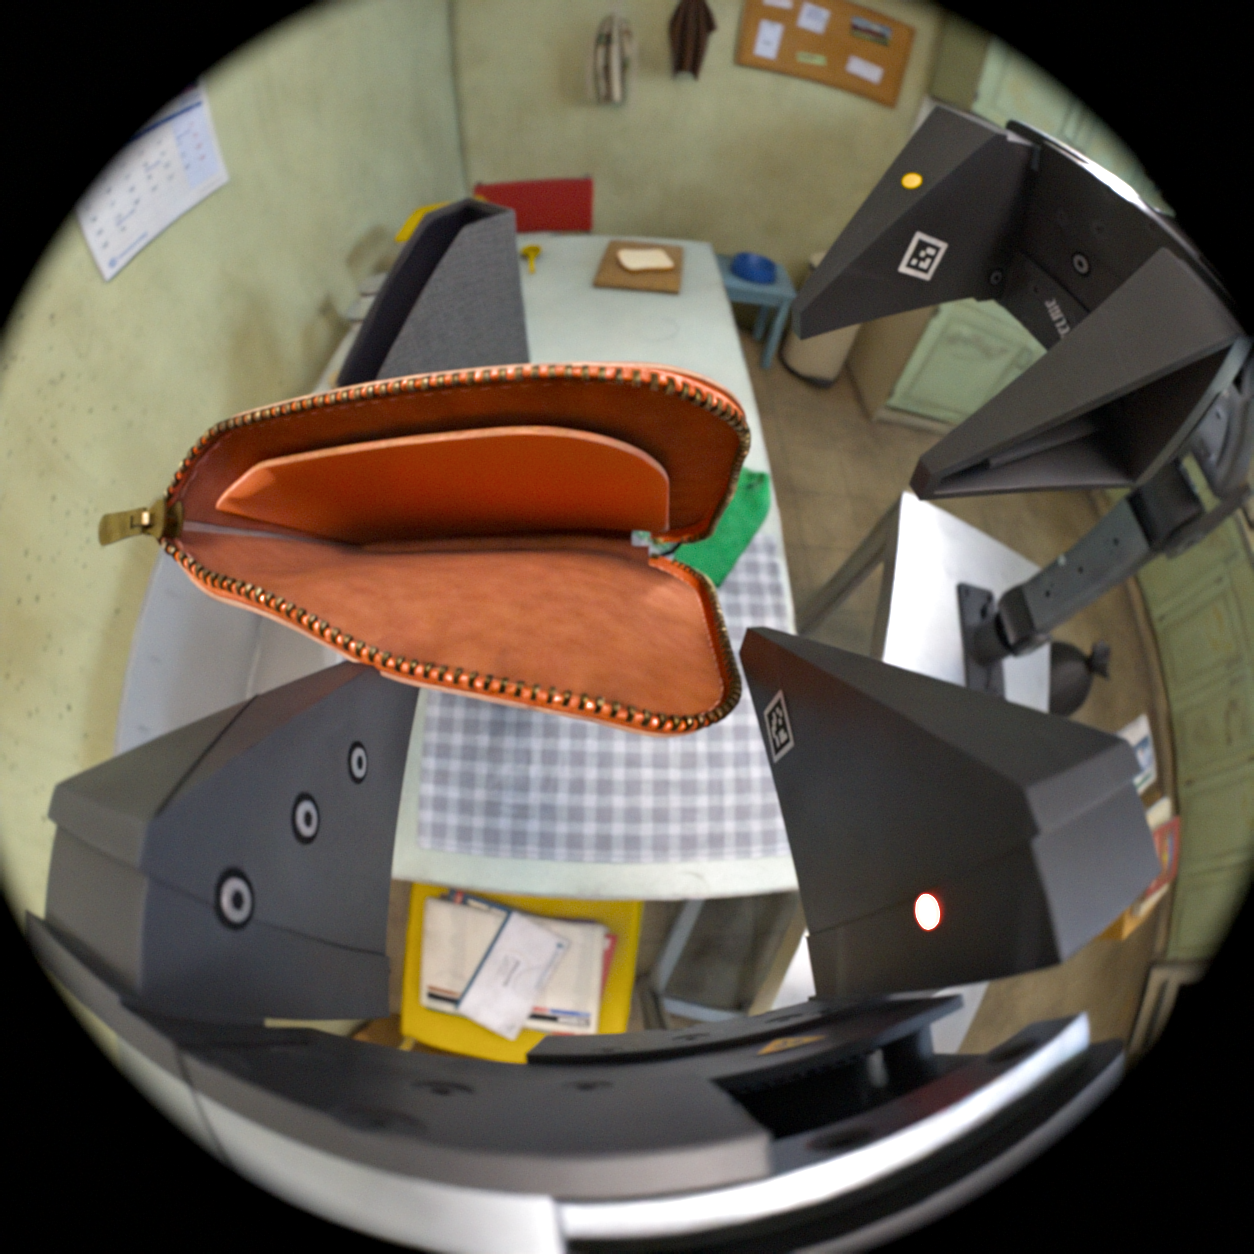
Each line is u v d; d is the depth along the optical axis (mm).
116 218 160
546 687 98
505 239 435
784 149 1139
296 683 75
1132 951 821
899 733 56
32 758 189
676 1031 65
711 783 492
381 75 508
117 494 344
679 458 127
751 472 636
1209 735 880
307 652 523
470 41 686
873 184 1194
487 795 476
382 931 72
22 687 190
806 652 91
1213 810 735
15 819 135
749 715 523
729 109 1009
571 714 95
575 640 118
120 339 275
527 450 109
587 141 1168
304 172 490
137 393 340
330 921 56
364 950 63
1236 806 584
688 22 632
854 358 1846
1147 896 510
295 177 475
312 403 81
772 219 1450
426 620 111
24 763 174
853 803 67
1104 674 945
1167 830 575
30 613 209
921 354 1387
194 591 403
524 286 851
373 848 78
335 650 91
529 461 116
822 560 1486
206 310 421
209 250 370
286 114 342
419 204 1008
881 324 1569
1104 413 75
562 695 92
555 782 485
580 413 101
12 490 162
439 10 484
